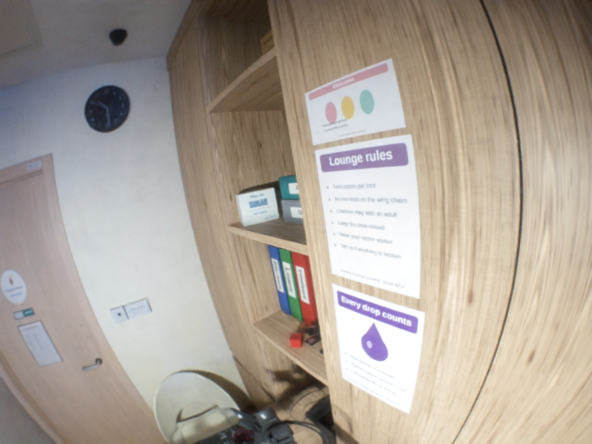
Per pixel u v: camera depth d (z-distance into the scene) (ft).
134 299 3.946
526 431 0.552
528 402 0.601
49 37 1.758
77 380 3.092
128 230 3.903
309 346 2.668
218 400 4.369
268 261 3.434
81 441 2.638
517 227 0.703
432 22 0.741
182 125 3.774
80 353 3.272
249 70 1.885
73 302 3.328
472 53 0.670
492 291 0.816
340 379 1.869
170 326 4.371
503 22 0.515
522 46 0.499
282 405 3.555
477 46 0.642
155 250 4.227
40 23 1.379
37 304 2.793
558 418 0.406
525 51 0.498
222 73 2.868
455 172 0.879
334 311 1.720
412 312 1.180
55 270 3.133
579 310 0.467
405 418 1.320
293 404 3.555
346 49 1.122
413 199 1.065
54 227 2.973
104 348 3.435
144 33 2.953
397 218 1.157
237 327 3.934
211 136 2.862
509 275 0.747
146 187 4.088
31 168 2.616
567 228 0.526
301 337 2.706
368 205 1.283
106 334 3.528
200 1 2.317
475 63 0.676
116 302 3.718
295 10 1.296
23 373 2.186
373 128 1.142
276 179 3.459
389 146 1.099
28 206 2.772
